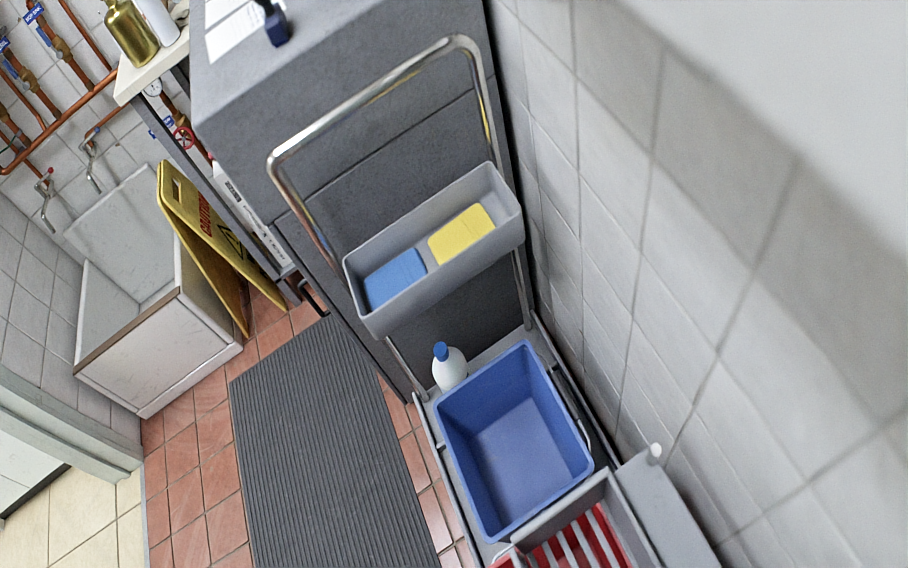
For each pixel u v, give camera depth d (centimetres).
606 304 83.6
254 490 144.5
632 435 102.6
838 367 34.5
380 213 88.2
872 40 10.6
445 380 107.5
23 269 136.9
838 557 43.3
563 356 139.1
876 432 32.8
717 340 51.8
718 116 36.9
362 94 64.4
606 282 79.1
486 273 115.9
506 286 123.7
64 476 167.6
